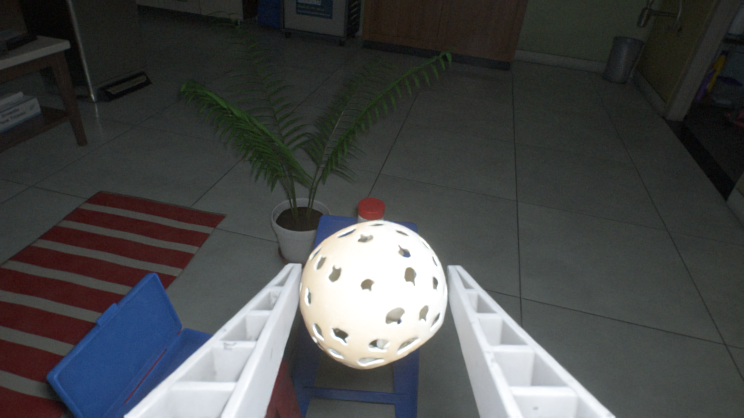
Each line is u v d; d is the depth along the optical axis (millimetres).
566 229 1826
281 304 115
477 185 2053
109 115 2302
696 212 2029
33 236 1511
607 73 3581
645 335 1391
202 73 2918
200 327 1266
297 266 140
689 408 1192
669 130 2826
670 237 1845
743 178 2071
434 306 123
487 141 2451
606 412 77
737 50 3458
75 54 2274
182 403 83
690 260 1729
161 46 3299
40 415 1020
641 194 2120
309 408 1097
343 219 969
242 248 1555
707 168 2419
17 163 1865
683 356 1336
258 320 110
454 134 2488
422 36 3541
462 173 2132
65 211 1635
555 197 2026
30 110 1873
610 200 2048
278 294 123
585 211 1952
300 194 1863
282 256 1512
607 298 1513
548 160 2327
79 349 505
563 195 2047
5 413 1017
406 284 116
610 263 1669
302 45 3644
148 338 612
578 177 2203
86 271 1398
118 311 554
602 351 1324
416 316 117
